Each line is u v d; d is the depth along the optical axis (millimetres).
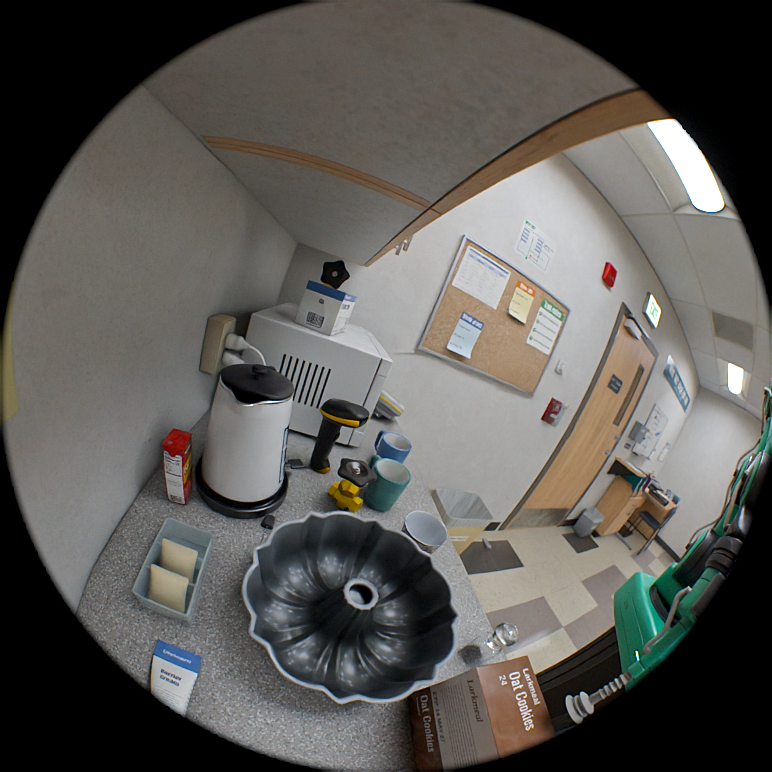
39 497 69
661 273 1312
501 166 131
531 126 81
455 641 200
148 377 284
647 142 466
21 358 56
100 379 176
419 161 165
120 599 125
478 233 1091
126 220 139
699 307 1181
